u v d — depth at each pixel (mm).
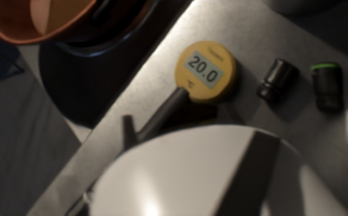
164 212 67
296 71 272
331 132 251
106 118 381
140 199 73
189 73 319
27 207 1390
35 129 1589
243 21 343
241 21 344
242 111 300
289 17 316
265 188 61
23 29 623
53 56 694
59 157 1426
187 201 68
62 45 679
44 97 1659
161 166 79
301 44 298
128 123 114
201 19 373
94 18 444
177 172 76
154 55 386
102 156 359
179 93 313
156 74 372
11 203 1450
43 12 666
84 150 376
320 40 290
